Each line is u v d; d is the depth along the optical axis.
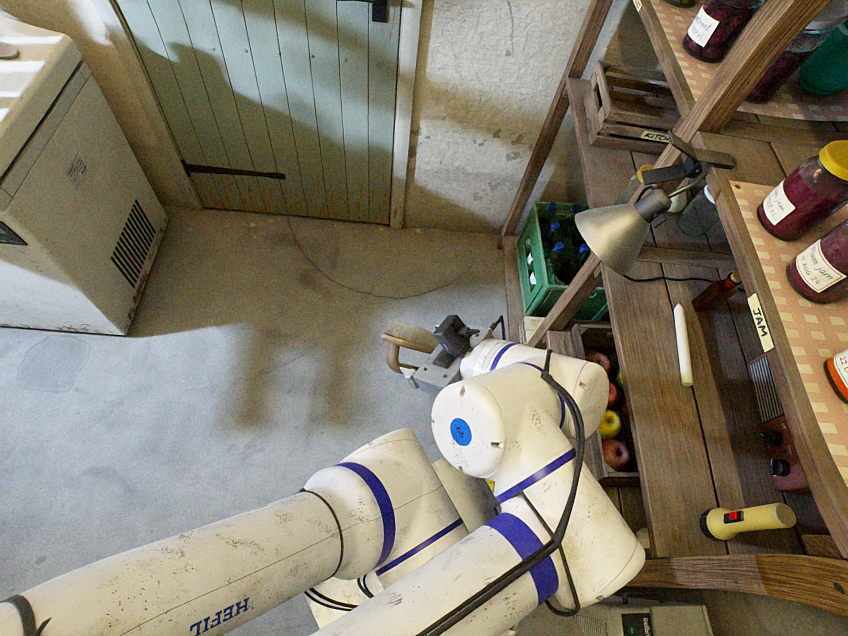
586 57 1.357
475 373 0.640
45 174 1.250
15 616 0.366
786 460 0.830
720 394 0.947
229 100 1.618
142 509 1.509
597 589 0.418
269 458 1.633
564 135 1.713
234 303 1.907
